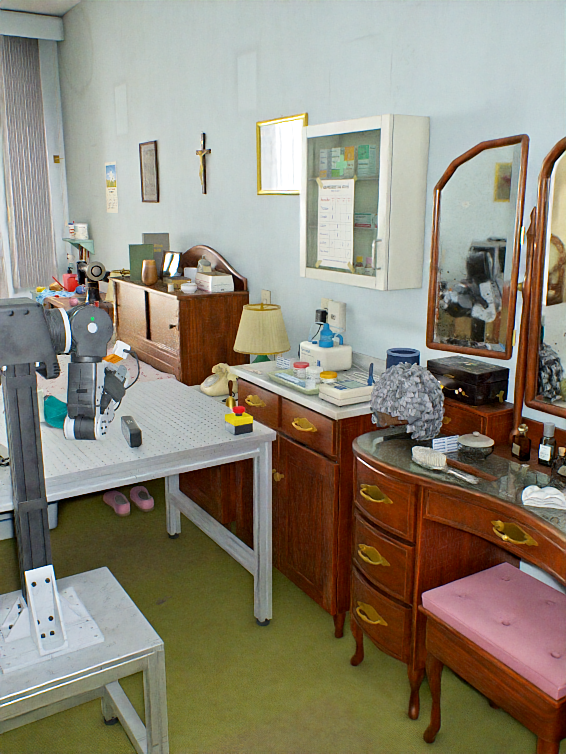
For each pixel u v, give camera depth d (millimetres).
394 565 1955
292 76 2865
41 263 5849
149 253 3782
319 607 2588
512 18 1929
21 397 1496
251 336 2914
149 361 3647
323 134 2452
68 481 1973
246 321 2930
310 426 2303
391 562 1962
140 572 2830
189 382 3327
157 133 4121
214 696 2126
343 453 2216
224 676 2215
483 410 2004
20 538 1578
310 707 2080
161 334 3513
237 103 3276
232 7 3207
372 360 2610
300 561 2473
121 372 1730
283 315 3157
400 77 2331
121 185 4753
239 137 3299
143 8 4070
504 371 2050
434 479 1800
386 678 2206
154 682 1615
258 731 1986
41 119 5559
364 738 1961
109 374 1684
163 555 2965
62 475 1959
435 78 2198
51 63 5643
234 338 3403
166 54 3879
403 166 2219
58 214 5909
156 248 3998
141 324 3698
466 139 2121
